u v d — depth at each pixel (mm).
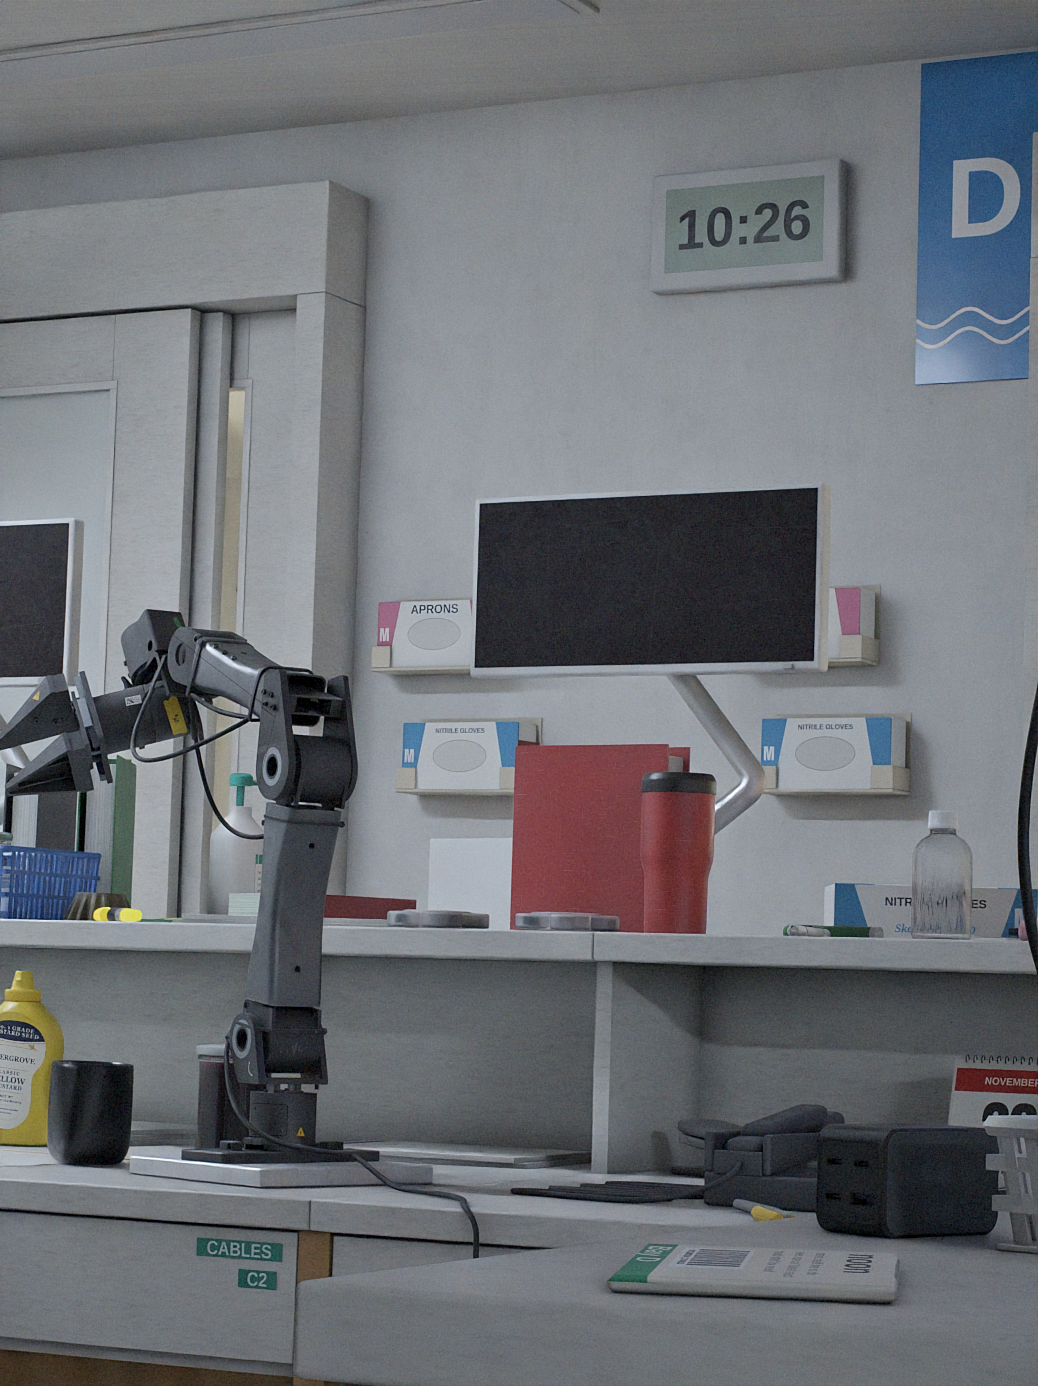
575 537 4064
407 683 5921
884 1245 1211
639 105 5814
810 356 5613
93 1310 2955
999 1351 895
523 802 3698
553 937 3379
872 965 3214
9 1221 3007
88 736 3322
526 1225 2748
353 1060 3774
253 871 4172
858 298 5582
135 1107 3906
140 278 6097
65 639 4410
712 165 5735
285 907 3110
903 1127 1262
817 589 3908
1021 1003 3410
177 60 5662
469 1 5284
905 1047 3464
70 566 4418
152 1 5376
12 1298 2997
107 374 6128
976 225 5490
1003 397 5444
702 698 4038
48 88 5926
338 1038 3786
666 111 5787
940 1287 1043
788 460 5614
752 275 5635
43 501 6186
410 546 5946
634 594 4019
